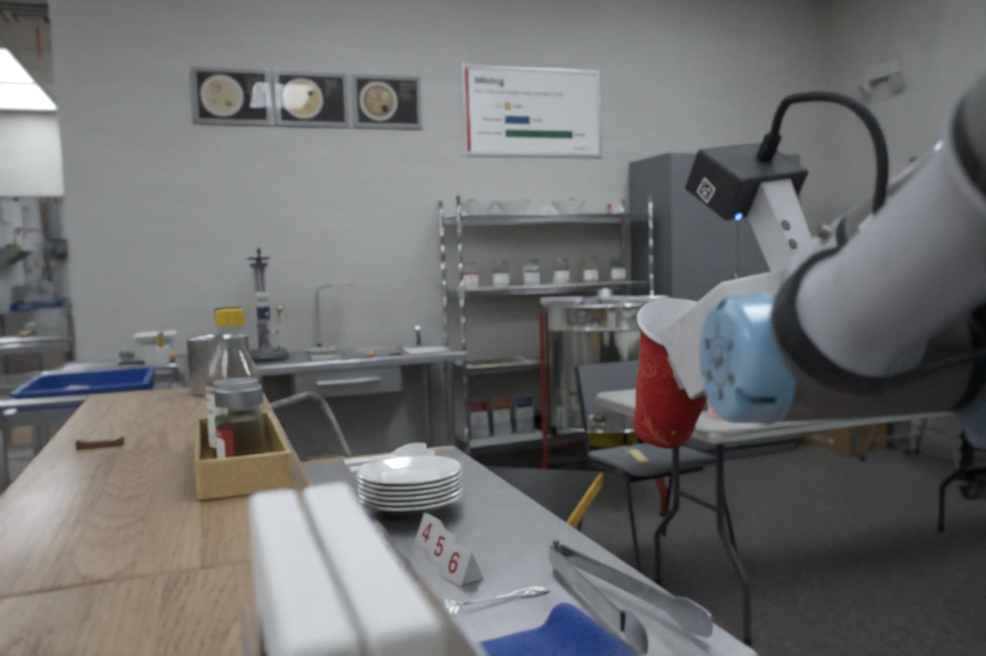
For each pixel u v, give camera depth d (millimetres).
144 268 4092
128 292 4075
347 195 4411
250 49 4190
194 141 4130
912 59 4805
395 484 1077
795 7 5314
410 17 4460
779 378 360
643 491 4280
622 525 3748
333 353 4188
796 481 4367
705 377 406
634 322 3808
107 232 4023
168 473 785
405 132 4495
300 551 218
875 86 5075
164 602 477
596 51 4853
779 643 2565
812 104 5414
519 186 4747
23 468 4263
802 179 554
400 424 4604
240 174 4216
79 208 3974
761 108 5279
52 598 489
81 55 3930
